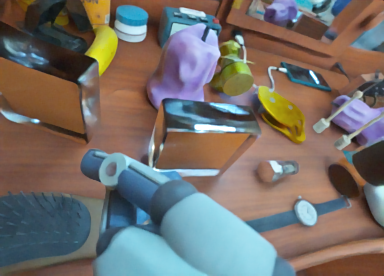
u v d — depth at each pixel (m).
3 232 0.163
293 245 0.264
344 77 0.667
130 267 0.055
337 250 0.250
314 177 0.347
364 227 0.321
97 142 0.257
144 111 0.307
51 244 0.168
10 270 0.161
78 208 0.190
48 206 0.181
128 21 0.355
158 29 0.407
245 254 0.051
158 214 0.067
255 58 0.513
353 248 0.259
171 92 0.293
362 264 0.853
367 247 0.268
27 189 0.202
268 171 0.292
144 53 0.383
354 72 0.679
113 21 0.412
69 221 0.181
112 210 0.080
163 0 0.406
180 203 0.064
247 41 0.522
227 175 0.292
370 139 0.410
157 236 0.062
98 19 0.355
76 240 0.176
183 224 0.058
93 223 0.191
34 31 0.323
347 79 0.667
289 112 0.383
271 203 0.289
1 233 0.163
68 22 0.363
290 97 0.464
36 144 0.230
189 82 0.273
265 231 0.260
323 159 0.381
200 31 0.259
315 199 0.320
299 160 0.357
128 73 0.341
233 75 0.328
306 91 0.507
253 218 0.268
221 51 0.365
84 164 0.091
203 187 0.269
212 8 0.437
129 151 0.264
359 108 0.411
